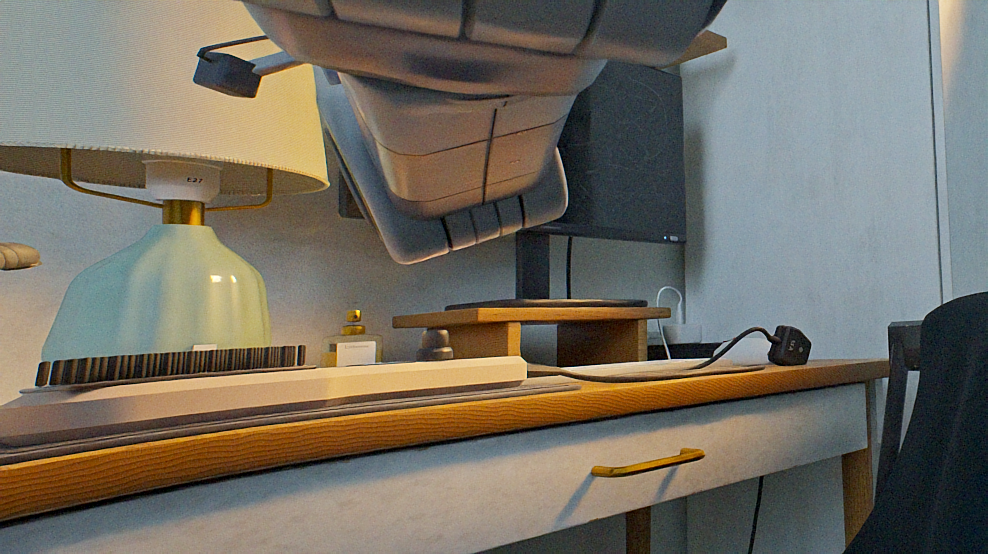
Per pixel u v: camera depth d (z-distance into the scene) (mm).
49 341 744
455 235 391
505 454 606
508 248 1210
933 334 804
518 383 671
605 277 1345
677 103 1304
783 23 1342
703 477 763
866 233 1215
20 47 725
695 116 1462
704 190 1438
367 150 347
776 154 1337
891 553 694
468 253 1161
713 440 777
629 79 1230
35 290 857
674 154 1288
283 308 980
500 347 943
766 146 1352
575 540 1262
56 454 442
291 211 995
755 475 821
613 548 1317
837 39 1271
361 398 572
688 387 741
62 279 867
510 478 608
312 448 499
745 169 1379
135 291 746
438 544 564
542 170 369
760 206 1353
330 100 364
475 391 644
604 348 1126
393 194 338
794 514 1269
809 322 1274
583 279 1310
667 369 887
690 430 755
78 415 468
